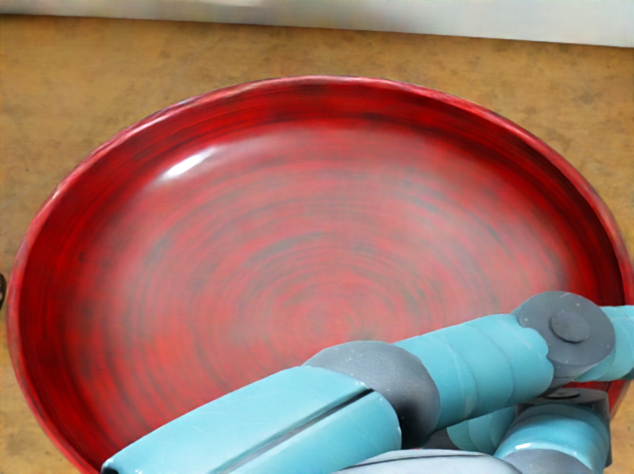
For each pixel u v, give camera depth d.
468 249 0.388
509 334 0.191
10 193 0.417
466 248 0.388
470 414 0.189
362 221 0.393
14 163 0.419
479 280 0.386
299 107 0.383
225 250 0.394
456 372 0.184
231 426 0.164
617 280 0.360
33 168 0.418
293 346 0.389
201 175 0.394
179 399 0.385
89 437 0.369
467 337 0.189
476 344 0.188
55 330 0.379
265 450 0.161
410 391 0.179
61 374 0.376
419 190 0.391
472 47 0.416
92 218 0.385
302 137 0.392
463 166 0.387
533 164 0.372
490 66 0.414
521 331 0.191
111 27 0.426
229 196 0.395
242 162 0.394
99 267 0.389
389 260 0.391
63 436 0.344
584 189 0.346
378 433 0.170
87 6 0.400
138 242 0.392
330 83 0.357
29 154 0.419
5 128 0.422
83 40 0.426
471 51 0.416
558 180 0.366
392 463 0.166
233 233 0.395
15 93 0.424
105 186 0.381
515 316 0.195
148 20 0.426
